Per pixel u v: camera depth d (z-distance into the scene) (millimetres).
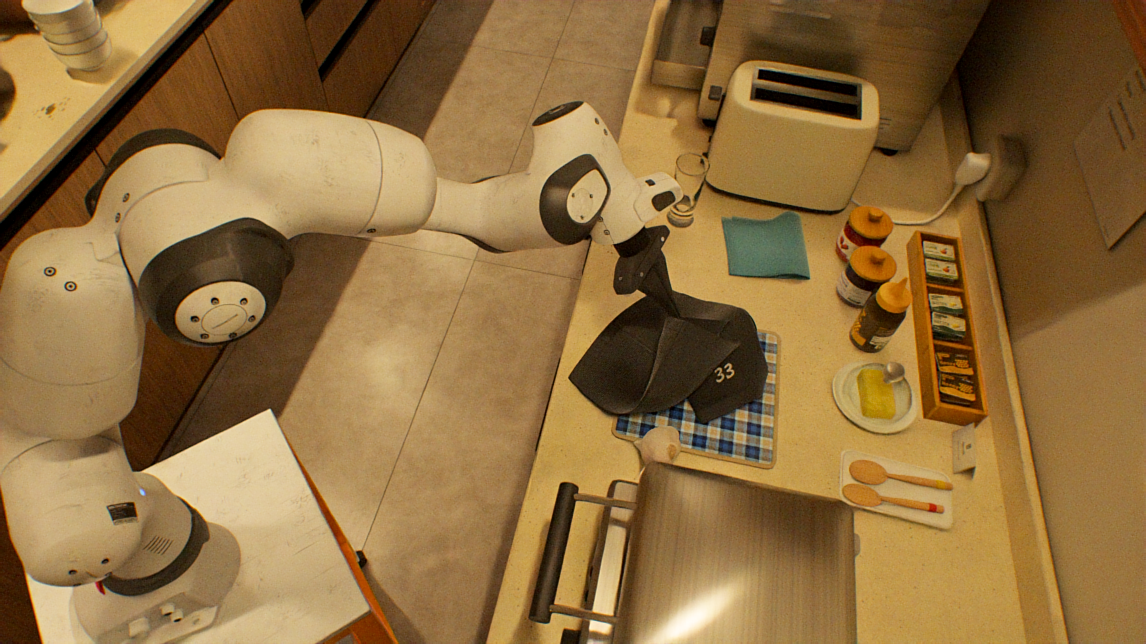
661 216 1284
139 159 607
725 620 695
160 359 1810
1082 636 800
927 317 1116
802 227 1280
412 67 2999
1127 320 827
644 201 898
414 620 1700
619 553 821
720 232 1265
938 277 1183
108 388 635
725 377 1057
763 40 1260
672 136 1417
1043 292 1010
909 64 1238
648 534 744
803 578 721
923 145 1427
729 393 1054
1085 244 934
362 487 1892
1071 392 904
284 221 608
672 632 686
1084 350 894
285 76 2129
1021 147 1152
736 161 1248
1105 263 886
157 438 1860
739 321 1067
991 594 905
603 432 1023
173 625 966
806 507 766
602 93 2938
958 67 1483
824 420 1047
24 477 688
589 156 833
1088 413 863
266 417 1167
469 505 1873
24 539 666
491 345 2176
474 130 2771
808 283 1202
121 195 593
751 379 1058
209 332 573
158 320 557
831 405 1062
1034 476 938
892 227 1171
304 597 1003
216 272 550
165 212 568
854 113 1187
